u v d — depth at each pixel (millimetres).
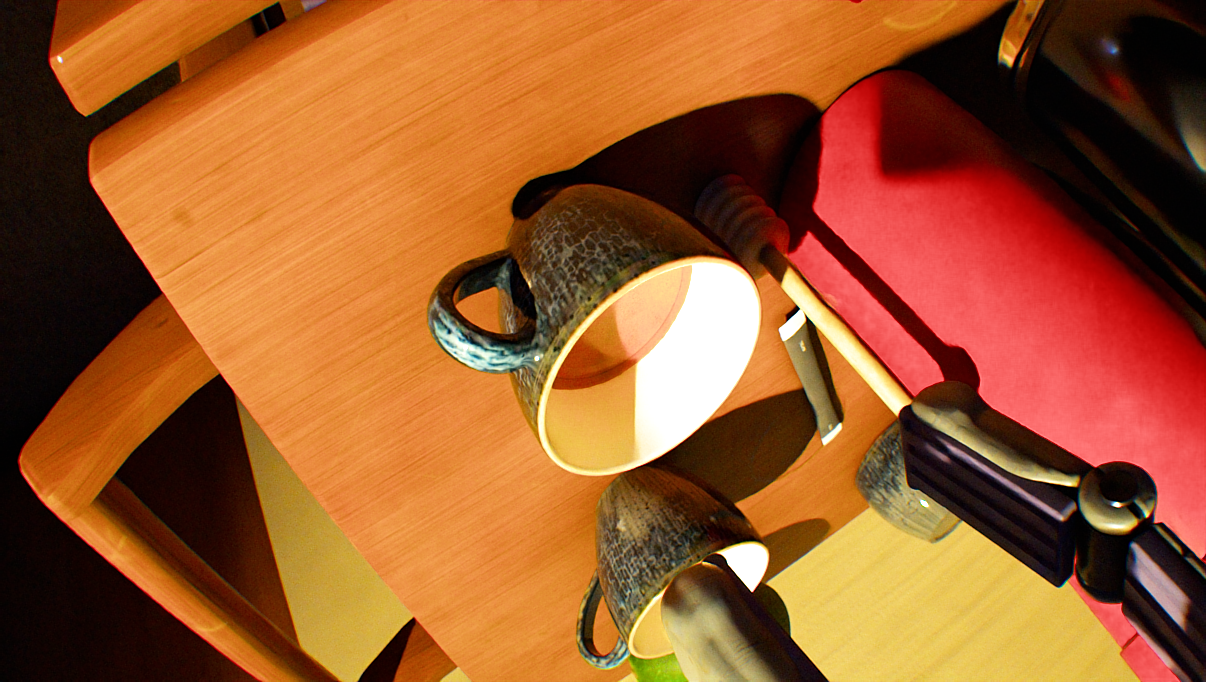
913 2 252
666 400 235
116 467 220
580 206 201
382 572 292
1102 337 190
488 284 207
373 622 598
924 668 510
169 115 162
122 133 163
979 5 269
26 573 762
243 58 169
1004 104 315
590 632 336
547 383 186
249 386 212
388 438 252
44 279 834
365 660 580
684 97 230
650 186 244
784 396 361
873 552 565
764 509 423
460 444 271
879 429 440
